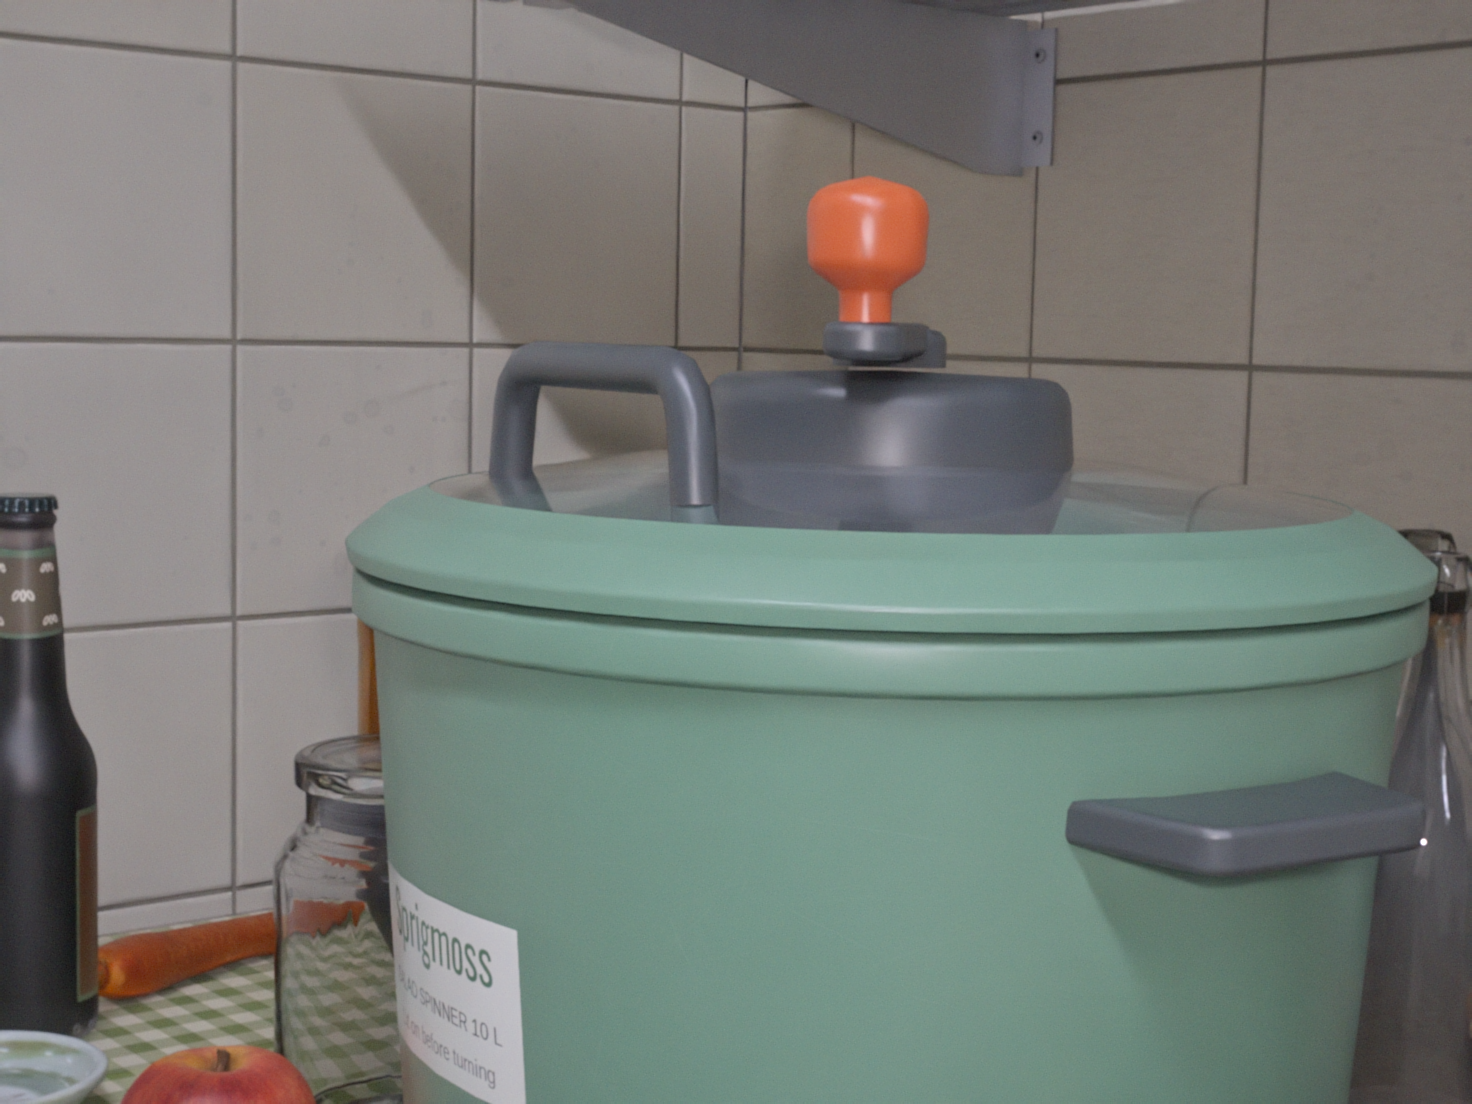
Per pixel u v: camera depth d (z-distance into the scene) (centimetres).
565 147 133.9
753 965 54.9
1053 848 54.2
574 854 56.6
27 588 95.5
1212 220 114.3
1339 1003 61.4
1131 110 118.1
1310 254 109.8
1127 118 118.3
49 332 115.1
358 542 63.2
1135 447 118.9
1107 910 55.0
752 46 111.3
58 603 96.7
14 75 112.7
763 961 54.8
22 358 114.3
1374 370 107.5
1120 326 119.3
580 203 135.0
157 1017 101.6
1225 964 56.9
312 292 124.3
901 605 52.4
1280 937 58.0
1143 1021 55.9
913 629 52.4
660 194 138.7
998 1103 55.2
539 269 133.6
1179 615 53.5
